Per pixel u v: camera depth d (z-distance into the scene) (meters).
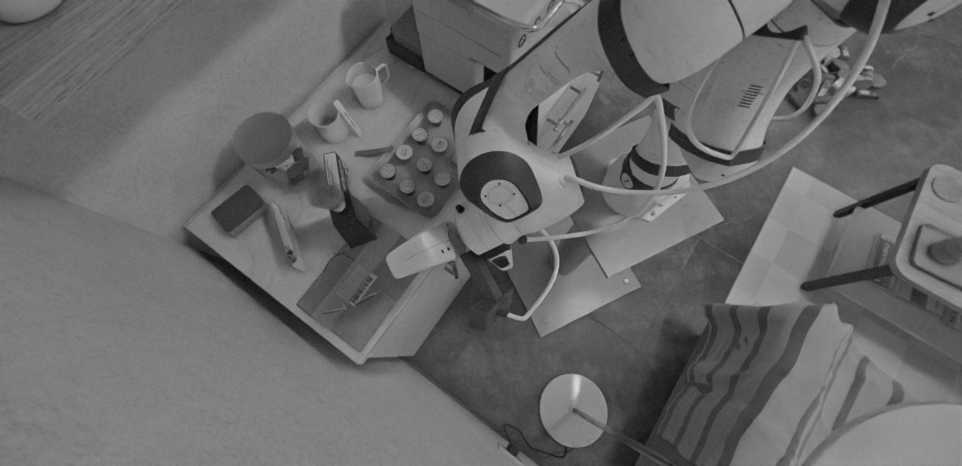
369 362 1.044
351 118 0.844
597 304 1.619
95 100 0.571
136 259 0.584
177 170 0.746
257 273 0.787
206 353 0.459
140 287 0.503
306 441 0.428
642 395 1.522
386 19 0.983
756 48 0.475
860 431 0.303
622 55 0.341
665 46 0.316
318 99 0.913
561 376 1.523
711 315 1.333
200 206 0.840
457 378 1.547
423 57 0.871
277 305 0.929
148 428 0.288
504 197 0.442
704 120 0.574
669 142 0.720
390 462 0.530
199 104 0.709
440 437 0.829
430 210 0.822
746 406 0.991
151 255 0.646
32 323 0.307
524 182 0.430
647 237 0.920
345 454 0.463
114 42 0.392
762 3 0.289
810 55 0.440
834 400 1.079
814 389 0.965
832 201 1.757
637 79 0.357
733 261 1.682
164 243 0.763
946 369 1.535
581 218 0.936
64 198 0.609
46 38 0.367
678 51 0.317
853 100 1.926
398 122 0.892
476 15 0.670
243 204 0.798
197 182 0.799
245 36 0.709
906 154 1.832
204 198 0.837
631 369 1.552
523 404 1.516
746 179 1.800
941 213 1.291
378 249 0.795
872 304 1.487
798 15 0.422
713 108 0.556
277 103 0.859
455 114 0.504
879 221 1.589
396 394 0.917
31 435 0.223
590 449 1.466
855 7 0.317
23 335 0.289
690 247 1.703
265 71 0.787
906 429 0.285
